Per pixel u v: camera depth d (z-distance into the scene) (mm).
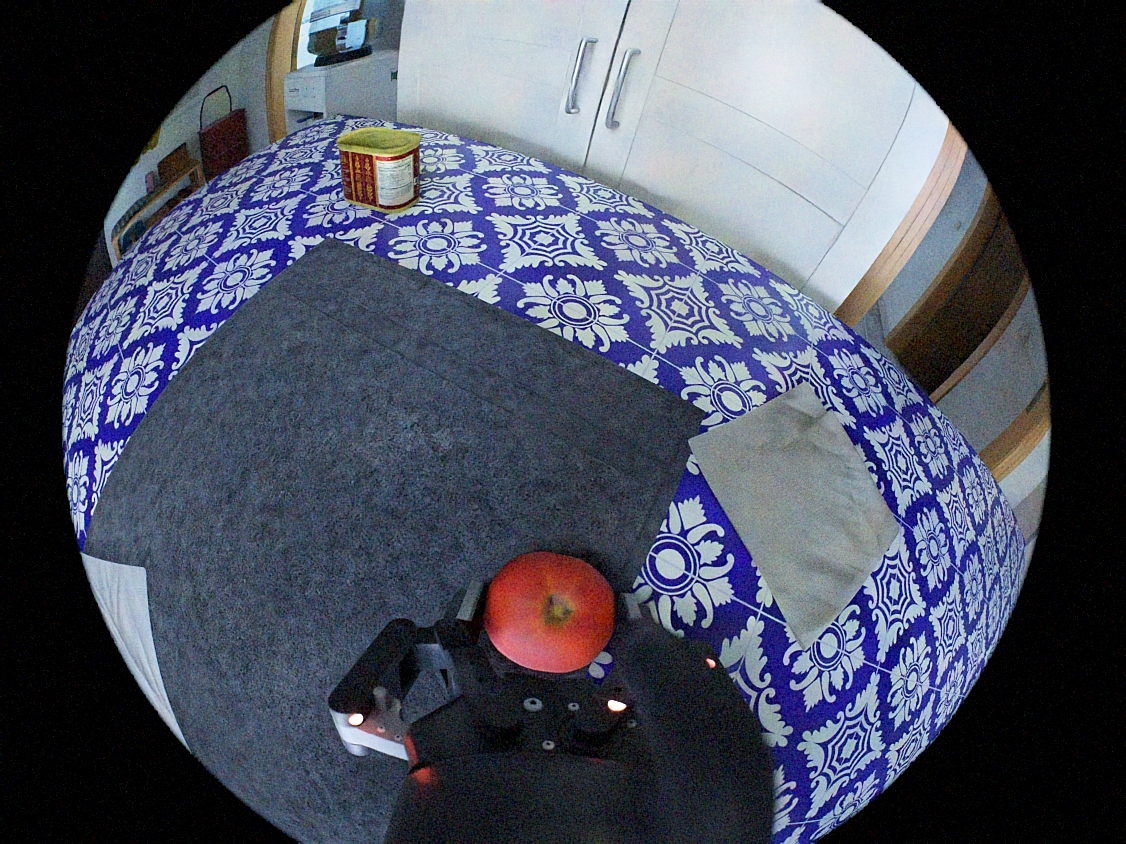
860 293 830
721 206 514
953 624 244
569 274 378
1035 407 537
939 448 379
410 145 333
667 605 234
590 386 306
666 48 367
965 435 1090
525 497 252
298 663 170
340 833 108
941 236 1662
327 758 142
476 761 63
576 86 447
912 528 301
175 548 177
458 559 224
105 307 253
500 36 444
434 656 140
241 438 230
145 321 261
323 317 297
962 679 197
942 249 1637
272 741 135
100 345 228
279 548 202
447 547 227
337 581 202
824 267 478
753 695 206
